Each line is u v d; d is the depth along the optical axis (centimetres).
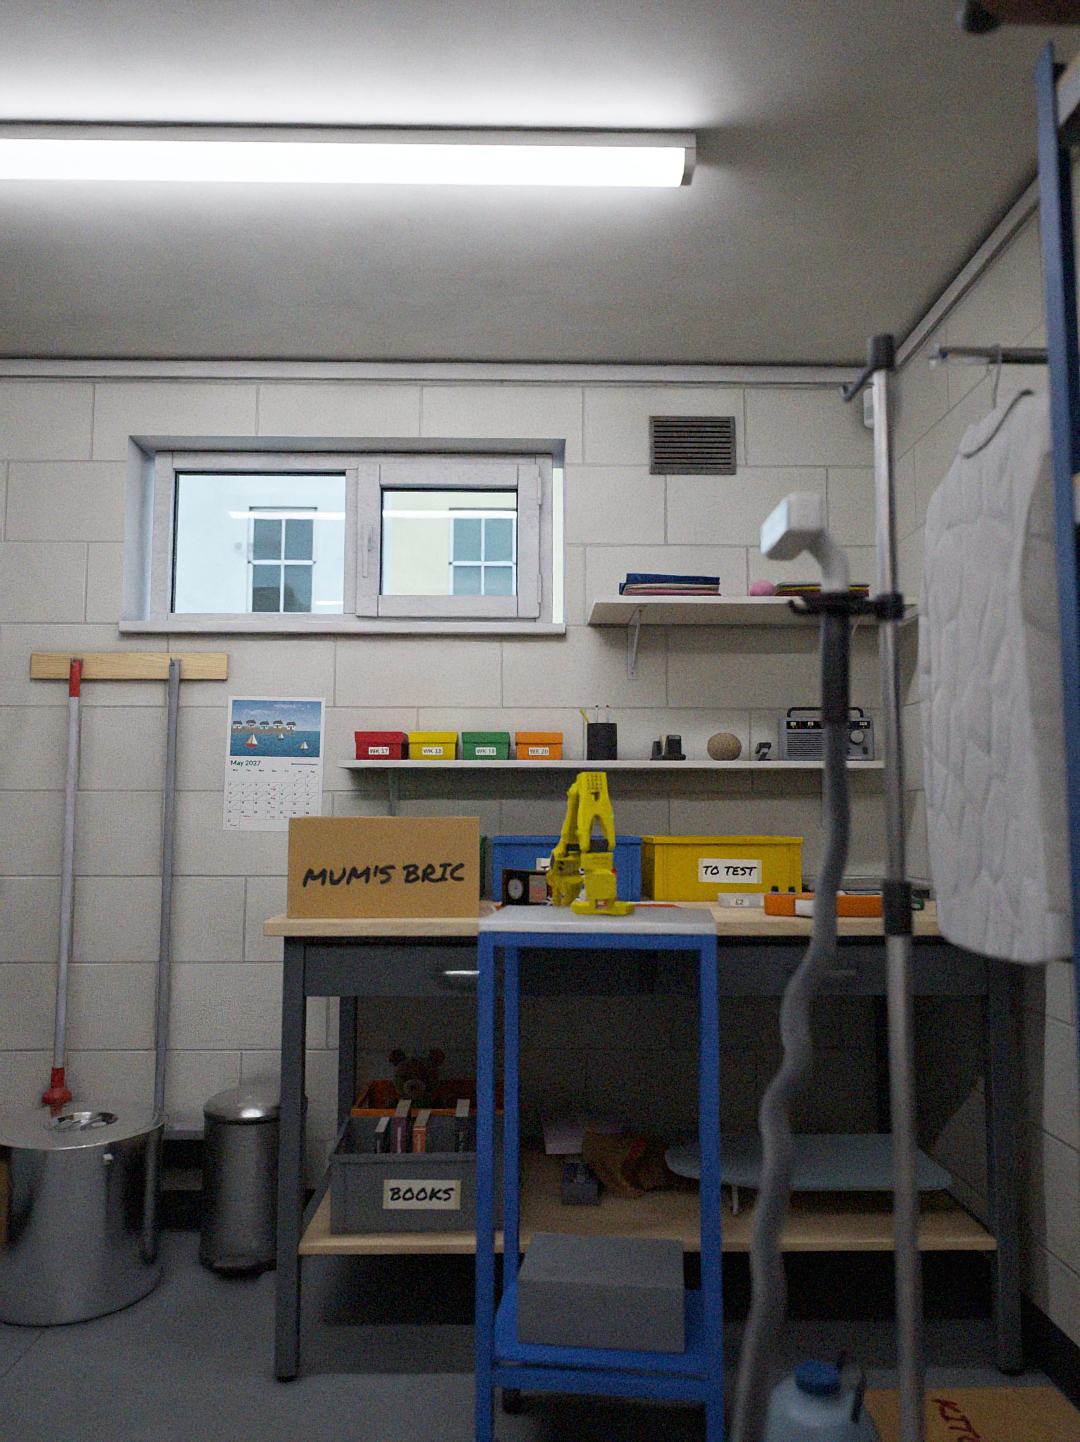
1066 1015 193.6
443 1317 220.4
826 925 109.7
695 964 202.9
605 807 188.6
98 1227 220.8
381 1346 208.4
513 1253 188.3
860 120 187.4
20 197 211.0
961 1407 182.8
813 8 161.4
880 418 120.2
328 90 179.8
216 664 278.0
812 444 288.0
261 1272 241.3
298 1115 199.0
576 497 285.4
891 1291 232.6
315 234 224.4
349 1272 242.0
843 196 210.4
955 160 198.8
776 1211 91.3
